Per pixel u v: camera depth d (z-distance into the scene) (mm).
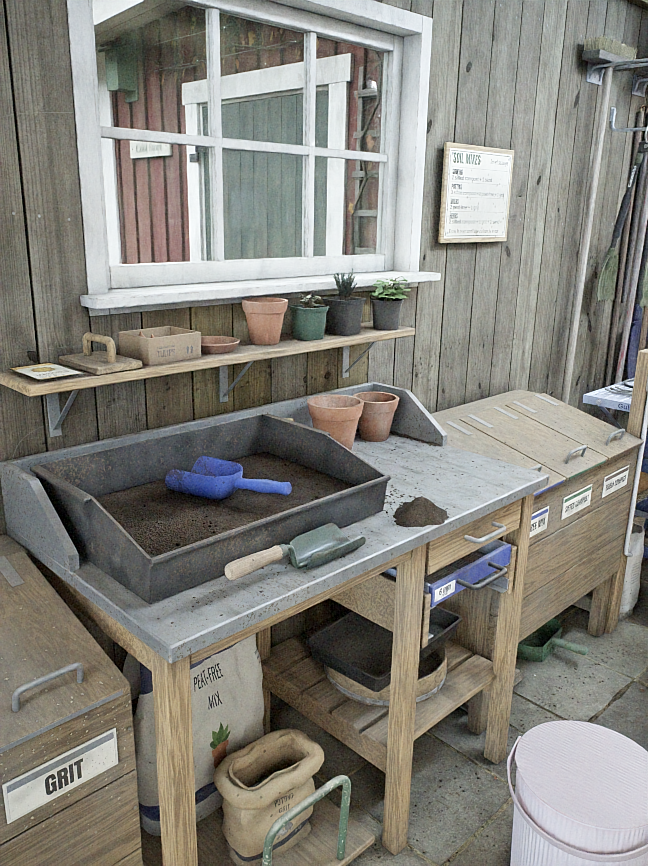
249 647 1785
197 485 1473
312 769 1598
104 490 1519
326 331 1925
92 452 1489
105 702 1123
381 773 2006
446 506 1601
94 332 1541
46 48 1350
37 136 1373
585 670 2475
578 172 2782
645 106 2993
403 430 2103
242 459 1734
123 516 1400
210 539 1218
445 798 1925
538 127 2530
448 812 1880
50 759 1104
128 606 1177
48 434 1519
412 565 1526
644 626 2750
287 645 2094
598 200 2939
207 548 1226
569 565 2296
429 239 2249
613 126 2863
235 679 1731
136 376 1430
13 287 1404
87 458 1482
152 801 1626
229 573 1183
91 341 1546
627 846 1448
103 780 1184
